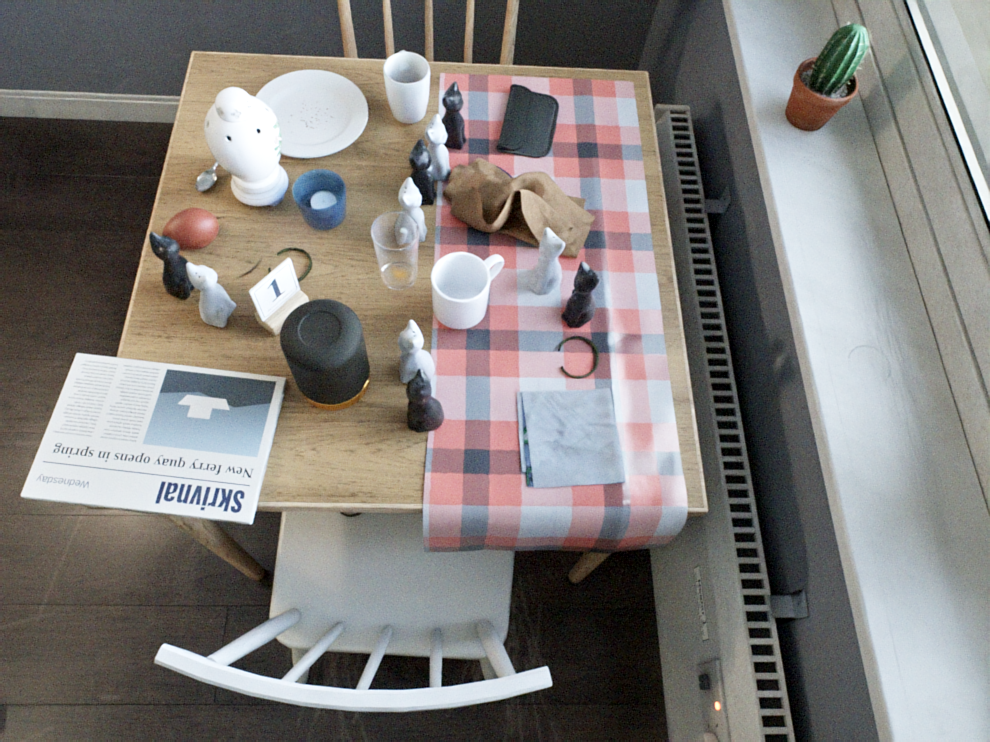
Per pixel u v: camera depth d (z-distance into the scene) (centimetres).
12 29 186.8
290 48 192.2
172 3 180.1
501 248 111.5
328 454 95.7
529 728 149.6
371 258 109.5
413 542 119.6
